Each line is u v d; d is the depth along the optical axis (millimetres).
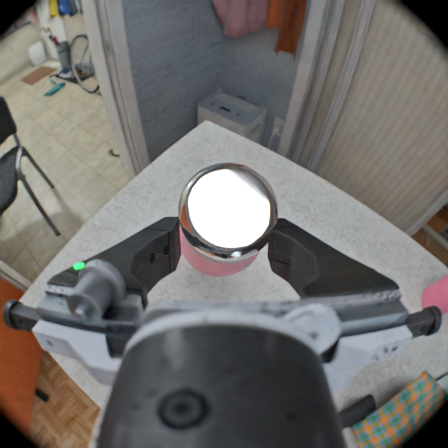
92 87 2219
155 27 742
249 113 1167
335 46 841
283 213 466
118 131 1067
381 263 417
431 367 300
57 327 71
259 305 60
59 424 776
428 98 683
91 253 411
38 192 1488
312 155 1346
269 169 520
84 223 1375
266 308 59
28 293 362
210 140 560
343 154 1215
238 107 1191
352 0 609
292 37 856
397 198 1143
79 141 1749
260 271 407
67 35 2272
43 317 75
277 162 532
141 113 1002
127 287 85
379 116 923
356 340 68
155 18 708
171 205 467
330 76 977
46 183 1529
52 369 934
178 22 803
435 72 577
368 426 231
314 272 103
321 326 56
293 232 133
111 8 535
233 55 1133
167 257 137
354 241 440
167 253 136
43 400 809
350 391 301
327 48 874
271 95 1198
